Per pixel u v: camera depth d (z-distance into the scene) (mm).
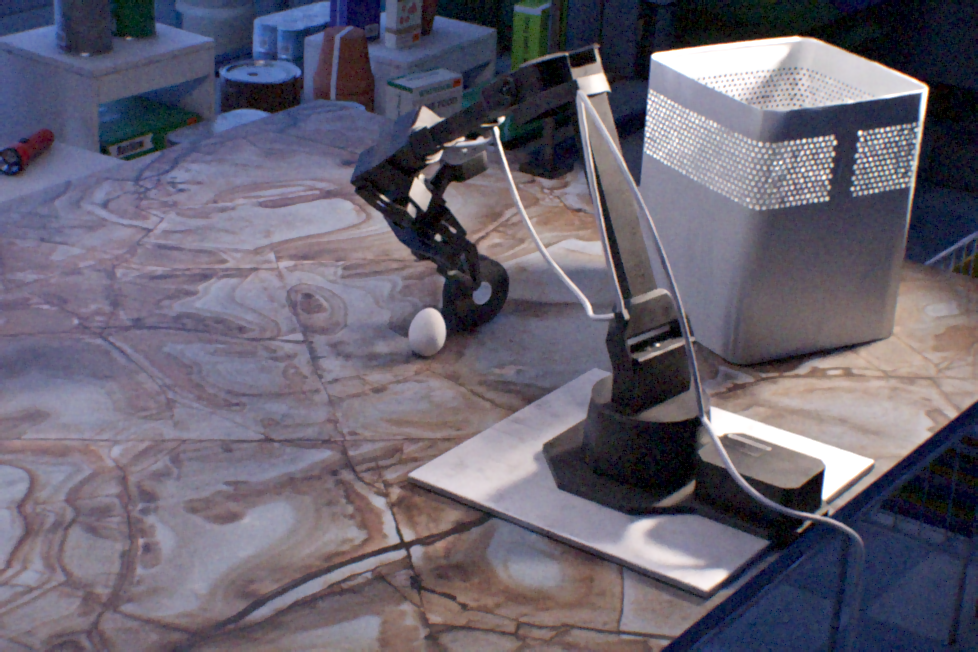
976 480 2996
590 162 2069
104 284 2588
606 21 4580
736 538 2044
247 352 2419
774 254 2406
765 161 2353
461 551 2013
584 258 2750
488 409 2309
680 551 2015
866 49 6626
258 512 2066
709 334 2483
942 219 5676
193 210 2845
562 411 2292
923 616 3734
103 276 2611
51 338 2429
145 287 2585
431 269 2687
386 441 2224
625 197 2115
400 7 4234
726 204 2412
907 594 3803
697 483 2099
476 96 4177
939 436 2327
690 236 2485
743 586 1984
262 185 2952
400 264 2698
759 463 2077
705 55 2566
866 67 2541
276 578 1949
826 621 3701
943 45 6466
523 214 2225
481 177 3030
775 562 2034
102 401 2281
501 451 2194
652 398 2120
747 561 2007
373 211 2876
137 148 3755
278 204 2883
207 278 2622
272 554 1990
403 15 4249
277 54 4440
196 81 3863
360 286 2622
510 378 2388
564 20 4531
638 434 2094
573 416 2281
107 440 2195
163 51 3731
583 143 2071
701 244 2468
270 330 2481
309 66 4322
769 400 2367
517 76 2109
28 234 2731
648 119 2531
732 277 2425
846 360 2482
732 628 3662
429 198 2400
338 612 1899
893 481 2287
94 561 1963
